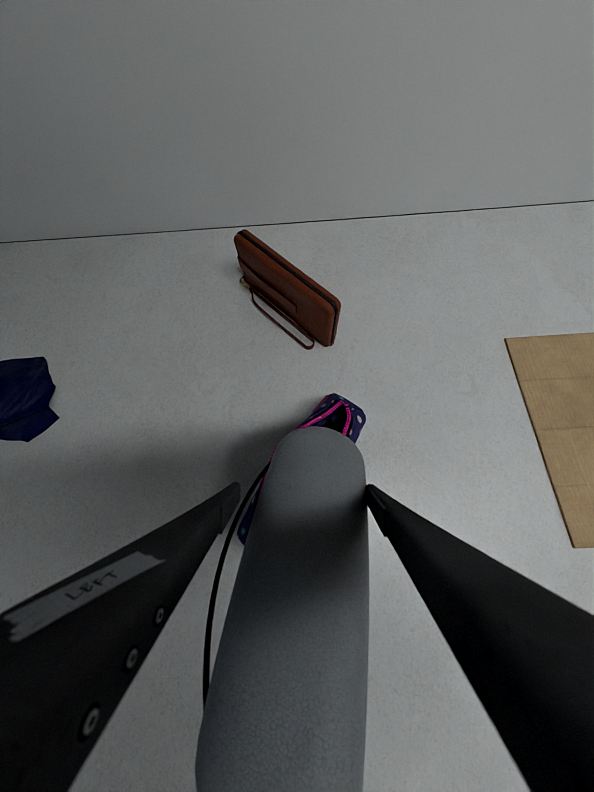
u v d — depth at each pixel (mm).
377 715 299
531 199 511
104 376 440
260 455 392
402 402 409
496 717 51
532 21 311
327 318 364
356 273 486
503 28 314
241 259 427
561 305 451
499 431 390
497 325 444
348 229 519
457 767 285
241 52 321
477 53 332
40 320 478
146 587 68
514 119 395
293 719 89
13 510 380
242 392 423
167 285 492
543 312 448
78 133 384
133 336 461
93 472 392
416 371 424
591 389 401
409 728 295
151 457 396
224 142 402
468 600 64
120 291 492
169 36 307
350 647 103
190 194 469
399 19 304
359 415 334
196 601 338
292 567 117
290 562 118
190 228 530
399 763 287
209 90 349
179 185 455
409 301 464
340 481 146
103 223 511
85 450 403
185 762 293
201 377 433
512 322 445
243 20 299
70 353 455
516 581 70
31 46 309
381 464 382
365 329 450
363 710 96
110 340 460
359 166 441
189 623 331
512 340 430
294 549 122
